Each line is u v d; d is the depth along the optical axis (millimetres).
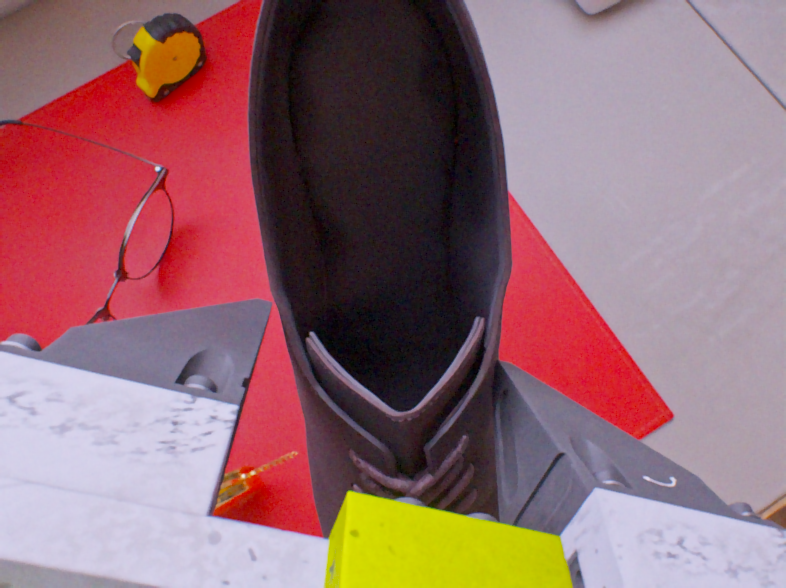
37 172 399
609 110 400
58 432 87
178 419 95
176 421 94
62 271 381
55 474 82
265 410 356
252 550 81
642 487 119
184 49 391
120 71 417
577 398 352
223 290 375
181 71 403
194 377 108
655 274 371
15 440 84
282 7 170
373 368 240
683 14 417
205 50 419
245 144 400
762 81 403
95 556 75
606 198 385
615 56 410
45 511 77
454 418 149
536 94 405
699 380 354
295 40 190
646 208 382
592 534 107
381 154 200
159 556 77
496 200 163
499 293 162
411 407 246
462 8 139
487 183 179
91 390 94
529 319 364
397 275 218
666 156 390
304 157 199
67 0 436
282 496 343
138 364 107
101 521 78
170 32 374
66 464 84
